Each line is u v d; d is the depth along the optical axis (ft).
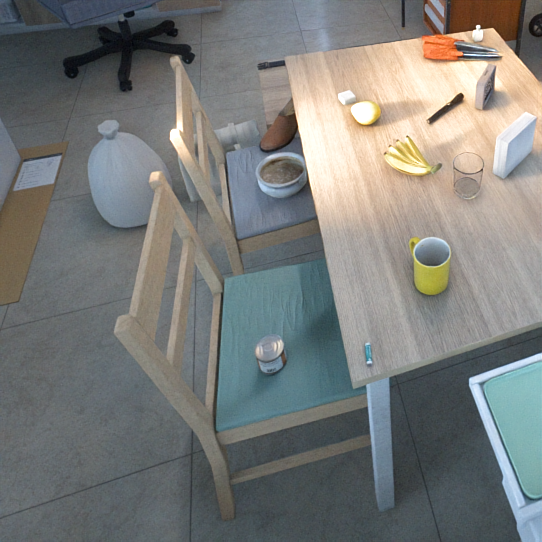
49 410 5.404
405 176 4.852
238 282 4.966
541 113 5.709
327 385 4.251
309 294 4.886
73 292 6.470
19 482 4.905
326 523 4.761
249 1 12.878
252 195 5.835
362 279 3.964
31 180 7.879
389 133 5.330
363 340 3.584
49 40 11.056
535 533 2.824
